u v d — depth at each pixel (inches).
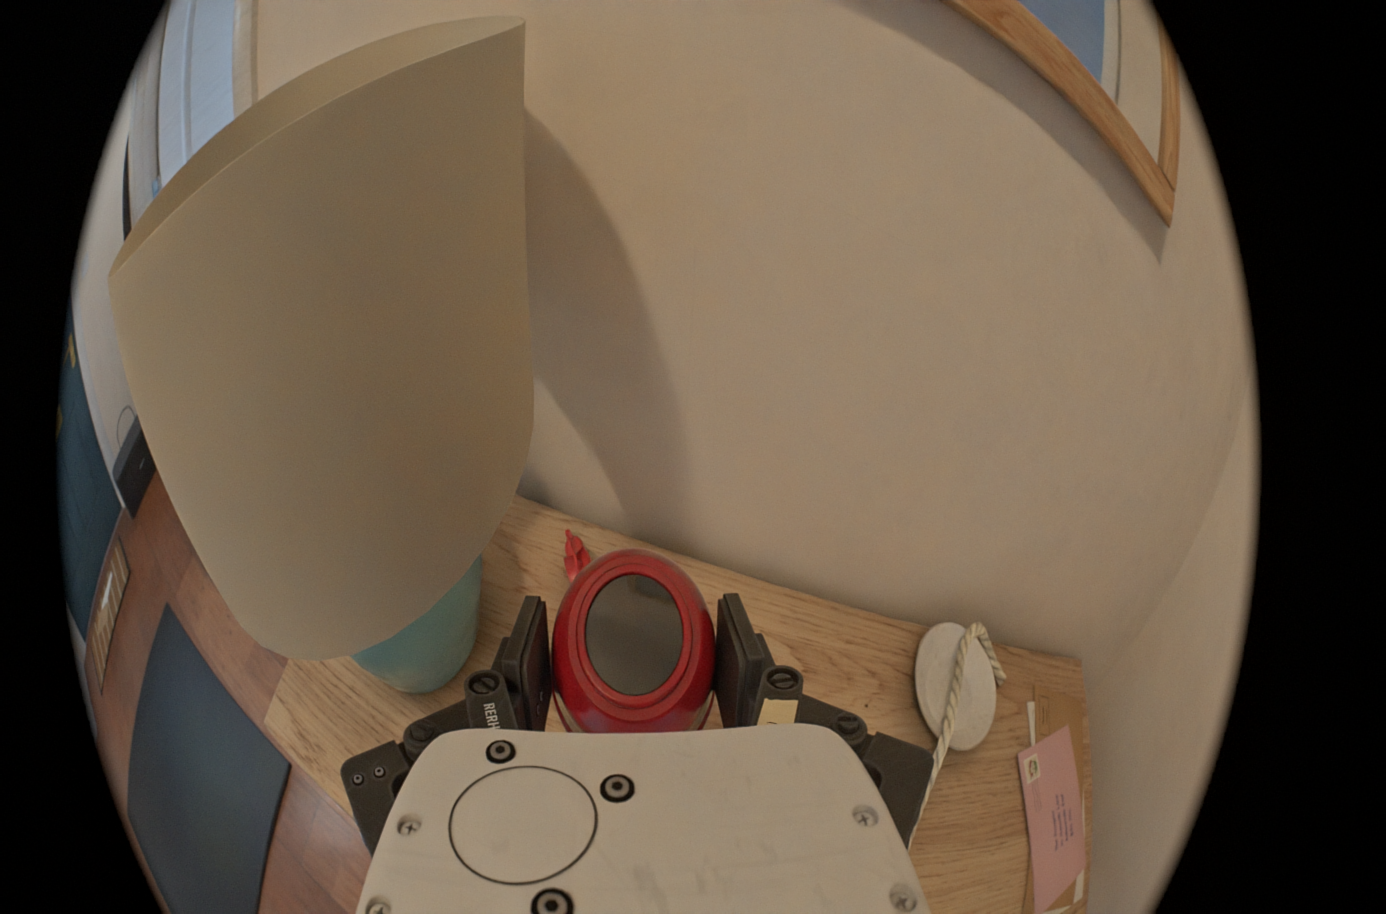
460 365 6.60
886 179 9.64
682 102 10.08
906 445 13.42
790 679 4.93
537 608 6.13
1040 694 14.32
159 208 4.25
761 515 16.58
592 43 9.66
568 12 9.27
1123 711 13.60
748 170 10.61
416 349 5.67
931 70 7.76
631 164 11.26
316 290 4.07
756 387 13.91
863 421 13.45
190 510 4.20
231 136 6.51
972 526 14.21
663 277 12.81
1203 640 6.76
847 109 9.06
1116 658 15.37
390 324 5.14
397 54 9.05
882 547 15.88
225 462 4.02
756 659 5.08
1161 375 7.96
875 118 8.94
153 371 2.81
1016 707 14.22
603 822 2.74
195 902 13.88
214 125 26.67
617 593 6.07
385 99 3.79
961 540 14.67
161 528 42.86
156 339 2.65
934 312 10.97
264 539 4.90
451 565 7.87
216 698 32.96
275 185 3.12
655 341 13.98
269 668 39.04
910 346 11.73
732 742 3.61
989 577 15.18
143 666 28.19
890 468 14.04
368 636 6.95
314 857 29.02
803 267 11.56
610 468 17.27
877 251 10.69
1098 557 12.79
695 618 6.08
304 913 24.61
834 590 17.71
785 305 12.28
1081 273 8.40
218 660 36.53
